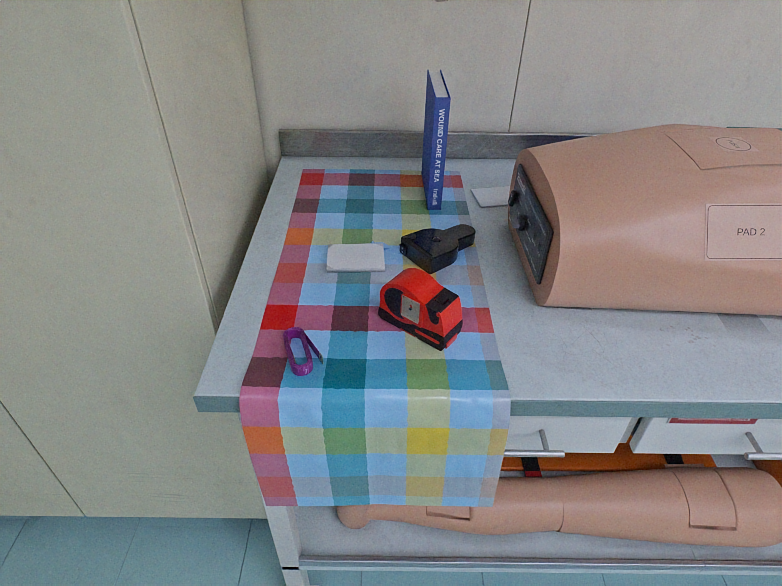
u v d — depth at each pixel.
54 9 0.555
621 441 0.789
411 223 0.964
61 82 0.604
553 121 1.139
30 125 0.637
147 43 0.605
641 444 0.761
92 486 1.181
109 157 0.664
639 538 1.066
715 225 0.675
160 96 0.641
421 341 0.729
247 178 1.043
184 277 0.789
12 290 0.808
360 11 1.002
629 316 0.776
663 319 0.772
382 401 0.651
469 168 1.142
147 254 0.761
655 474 1.089
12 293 0.811
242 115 1.002
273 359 0.700
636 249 0.681
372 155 1.174
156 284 0.798
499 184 1.087
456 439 0.678
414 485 0.750
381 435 0.674
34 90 0.610
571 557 1.091
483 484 0.746
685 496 1.044
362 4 0.995
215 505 1.233
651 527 1.040
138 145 0.653
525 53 1.050
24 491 1.197
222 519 1.368
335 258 0.863
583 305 0.755
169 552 1.302
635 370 0.694
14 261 0.771
